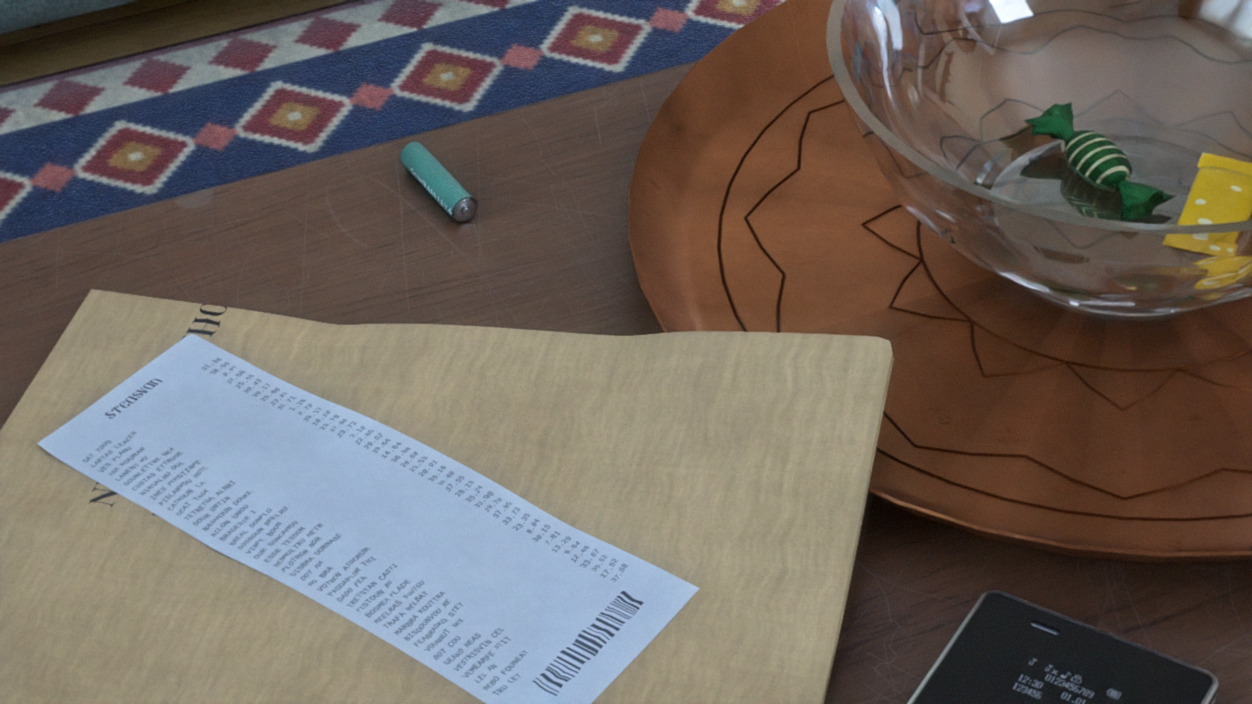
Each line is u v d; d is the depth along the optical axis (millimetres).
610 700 786
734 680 790
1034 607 809
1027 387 893
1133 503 849
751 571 817
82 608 824
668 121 993
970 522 843
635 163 968
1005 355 906
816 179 985
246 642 808
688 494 841
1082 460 865
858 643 811
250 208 988
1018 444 872
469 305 941
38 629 818
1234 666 800
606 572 825
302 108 1813
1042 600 823
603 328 929
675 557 825
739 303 931
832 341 866
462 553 834
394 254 964
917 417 883
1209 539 835
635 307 937
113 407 896
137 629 817
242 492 862
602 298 942
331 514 849
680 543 829
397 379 896
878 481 859
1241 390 888
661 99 1034
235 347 919
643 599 815
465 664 799
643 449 858
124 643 813
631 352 889
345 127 1794
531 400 881
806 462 838
